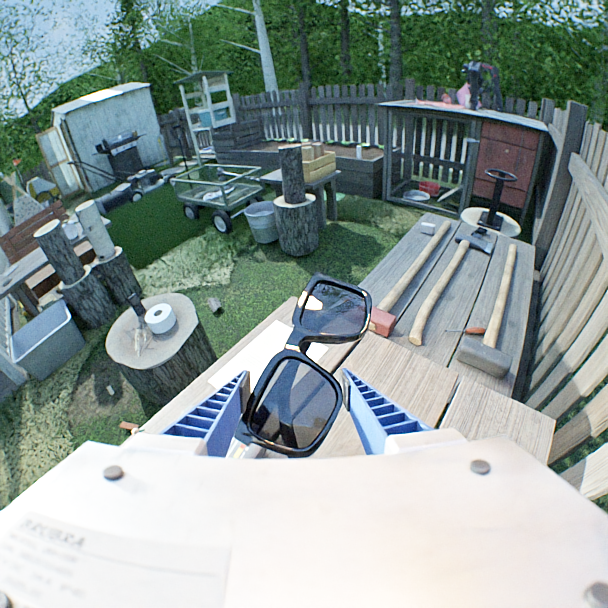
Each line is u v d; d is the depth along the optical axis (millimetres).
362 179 2811
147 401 1416
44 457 1163
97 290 1791
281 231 2152
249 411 172
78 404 1427
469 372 736
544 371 676
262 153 3474
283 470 70
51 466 1125
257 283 2062
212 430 106
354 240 2343
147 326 1321
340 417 402
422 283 1050
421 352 817
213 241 2545
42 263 1626
